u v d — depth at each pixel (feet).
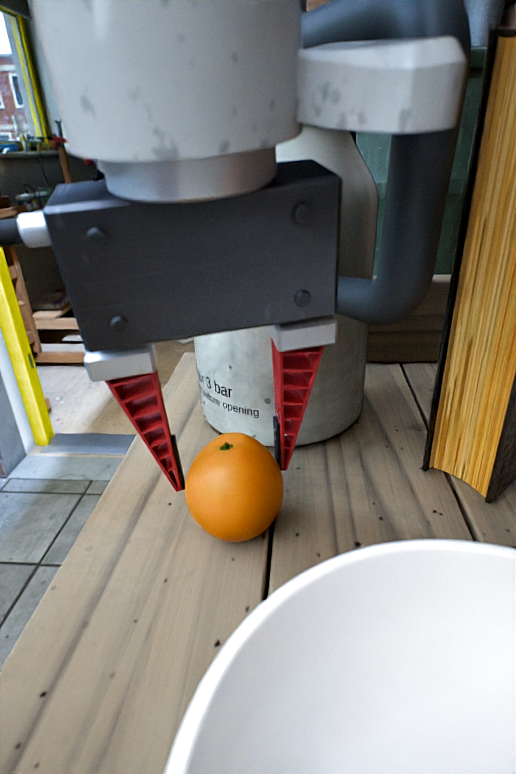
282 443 0.778
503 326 0.734
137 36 0.365
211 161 0.446
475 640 0.543
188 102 0.391
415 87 0.398
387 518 0.817
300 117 0.465
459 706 0.516
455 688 0.529
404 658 0.546
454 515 0.819
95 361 0.604
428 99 0.403
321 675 0.520
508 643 0.533
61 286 10.793
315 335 0.651
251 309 0.585
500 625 0.533
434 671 0.540
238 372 0.937
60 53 0.398
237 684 0.424
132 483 0.924
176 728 0.535
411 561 0.517
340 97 0.441
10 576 4.388
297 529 0.801
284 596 0.461
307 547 0.765
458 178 2.536
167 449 0.748
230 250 0.537
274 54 0.406
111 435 6.437
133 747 0.520
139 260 0.523
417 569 0.522
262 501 0.705
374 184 0.880
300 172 0.541
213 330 0.590
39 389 6.126
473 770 0.465
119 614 0.667
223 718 0.408
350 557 0.501
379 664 0.541
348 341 0.935
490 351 0.764
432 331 1.318
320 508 0.845
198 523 0.739
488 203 0.691
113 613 0.669
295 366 0.696
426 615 0.548
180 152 0.411
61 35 0.387
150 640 0.630
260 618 0.440
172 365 8.464
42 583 4.309
